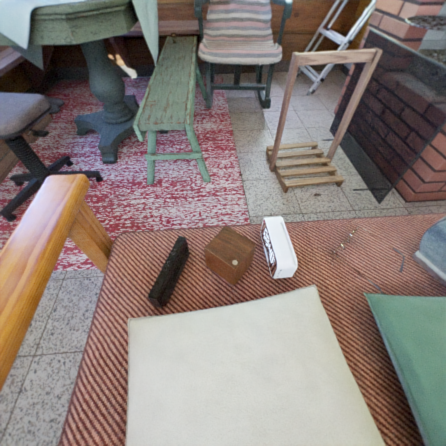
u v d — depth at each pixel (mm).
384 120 1214
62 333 868
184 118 997
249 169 1487
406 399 396
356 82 1430
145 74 2503
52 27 846
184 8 2106
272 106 2053
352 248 590
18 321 312
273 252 507
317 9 2182
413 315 396
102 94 1452
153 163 1299
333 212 1250
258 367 331
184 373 326
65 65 2383
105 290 526
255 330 368
